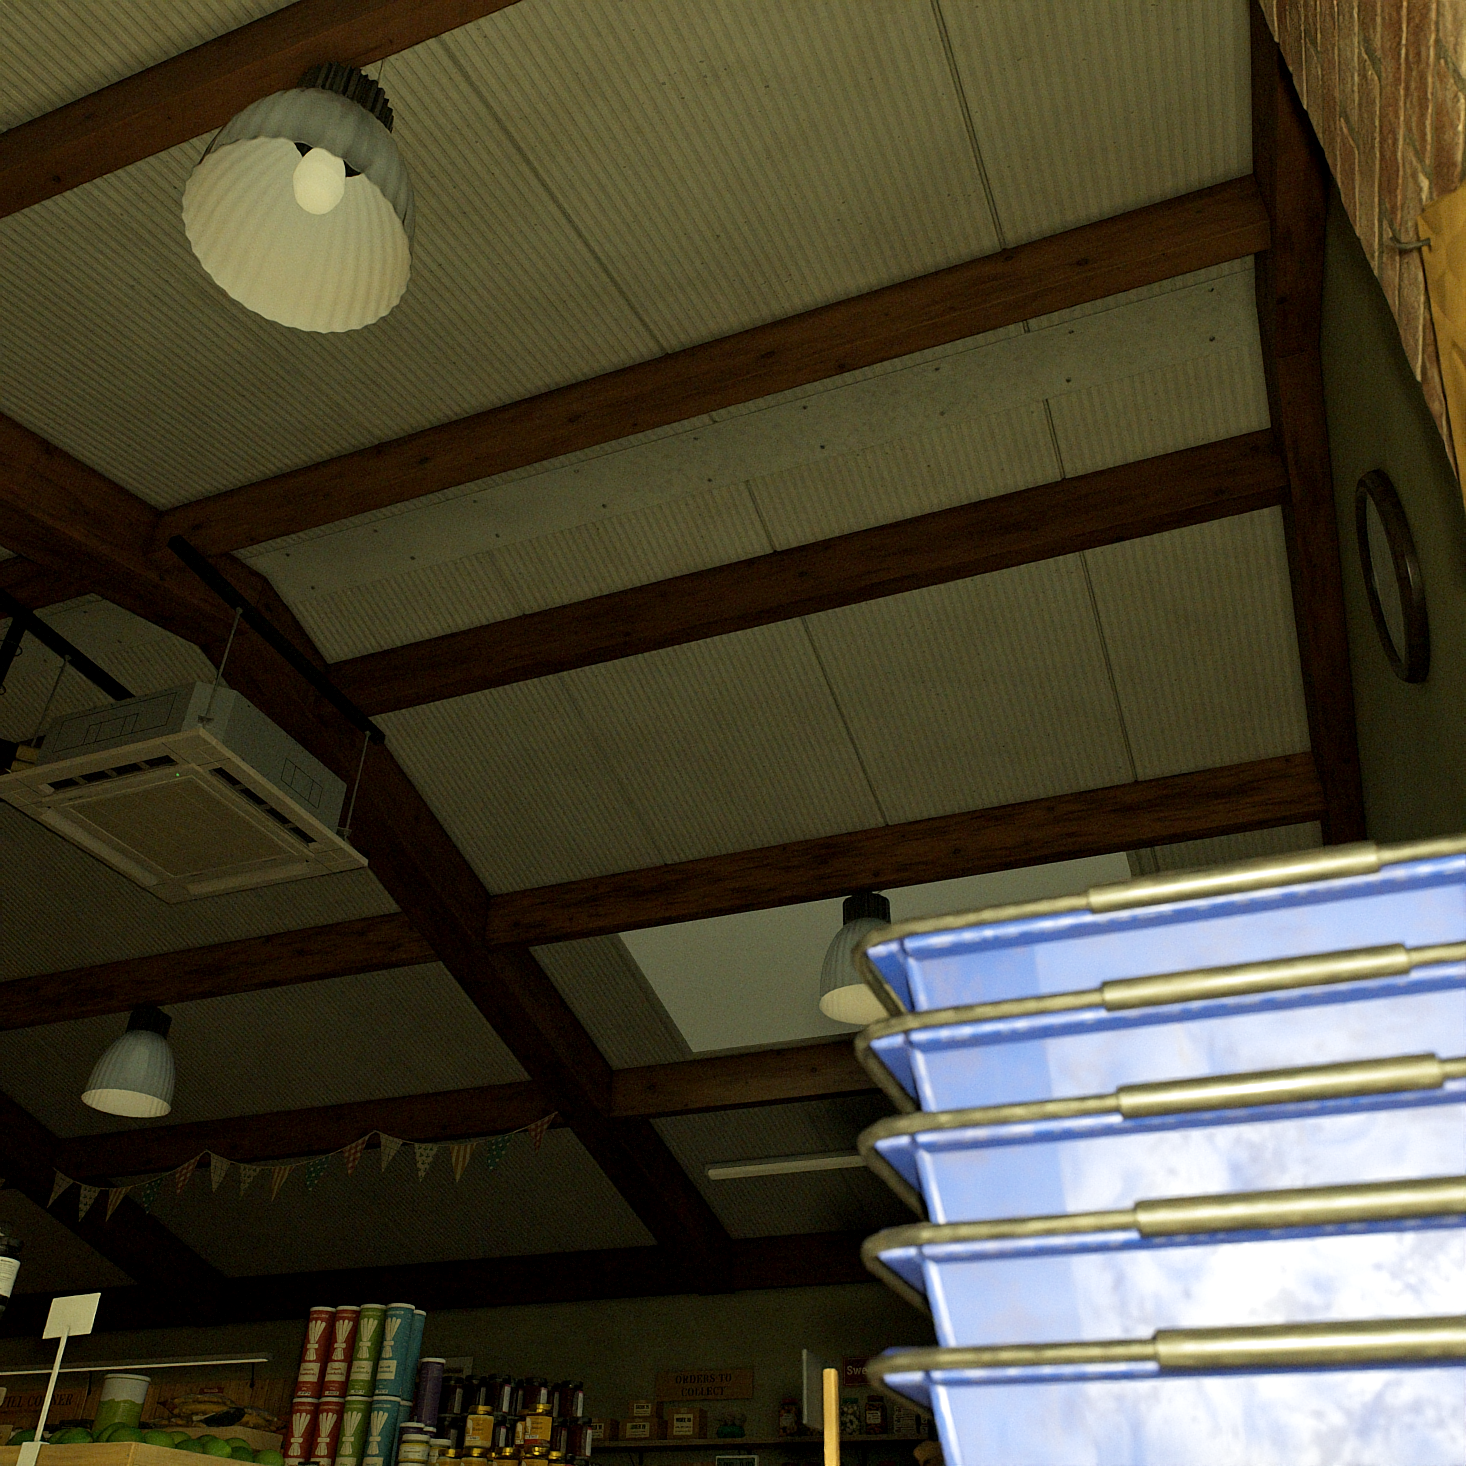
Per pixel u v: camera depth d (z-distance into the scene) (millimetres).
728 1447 7511
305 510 4342
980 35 3038
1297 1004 504
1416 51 984
